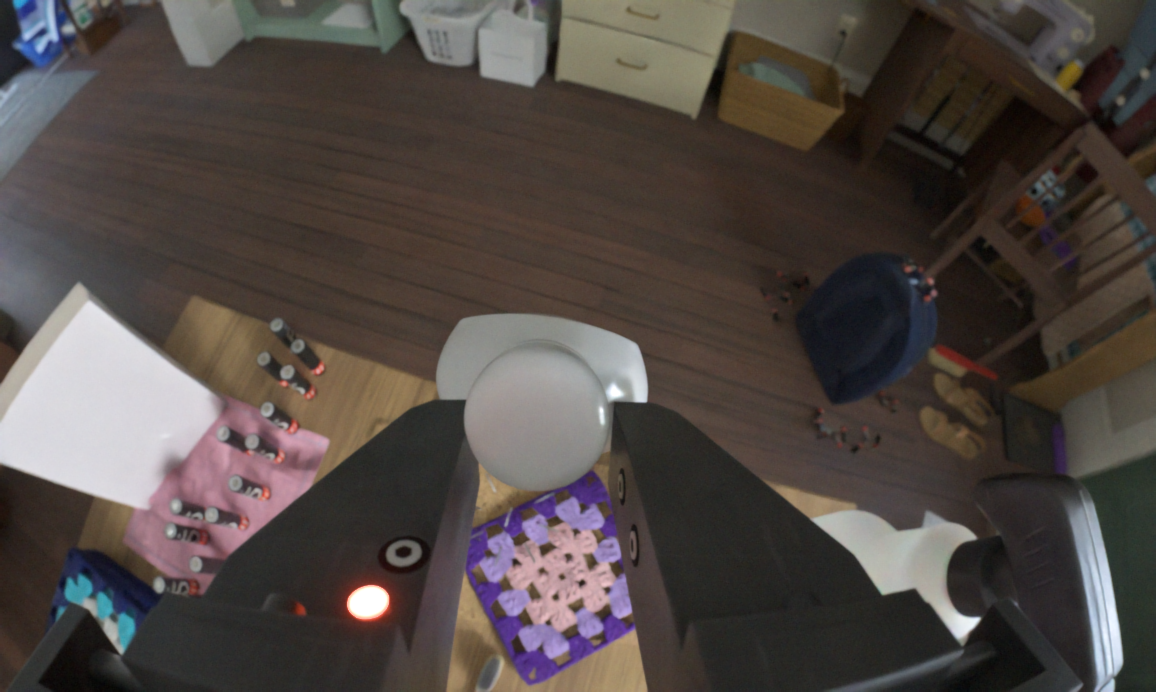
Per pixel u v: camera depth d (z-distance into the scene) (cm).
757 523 8.1
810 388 133.6
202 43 150.7
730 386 130.2
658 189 157.0
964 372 142.0
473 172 149.7
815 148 181.6
